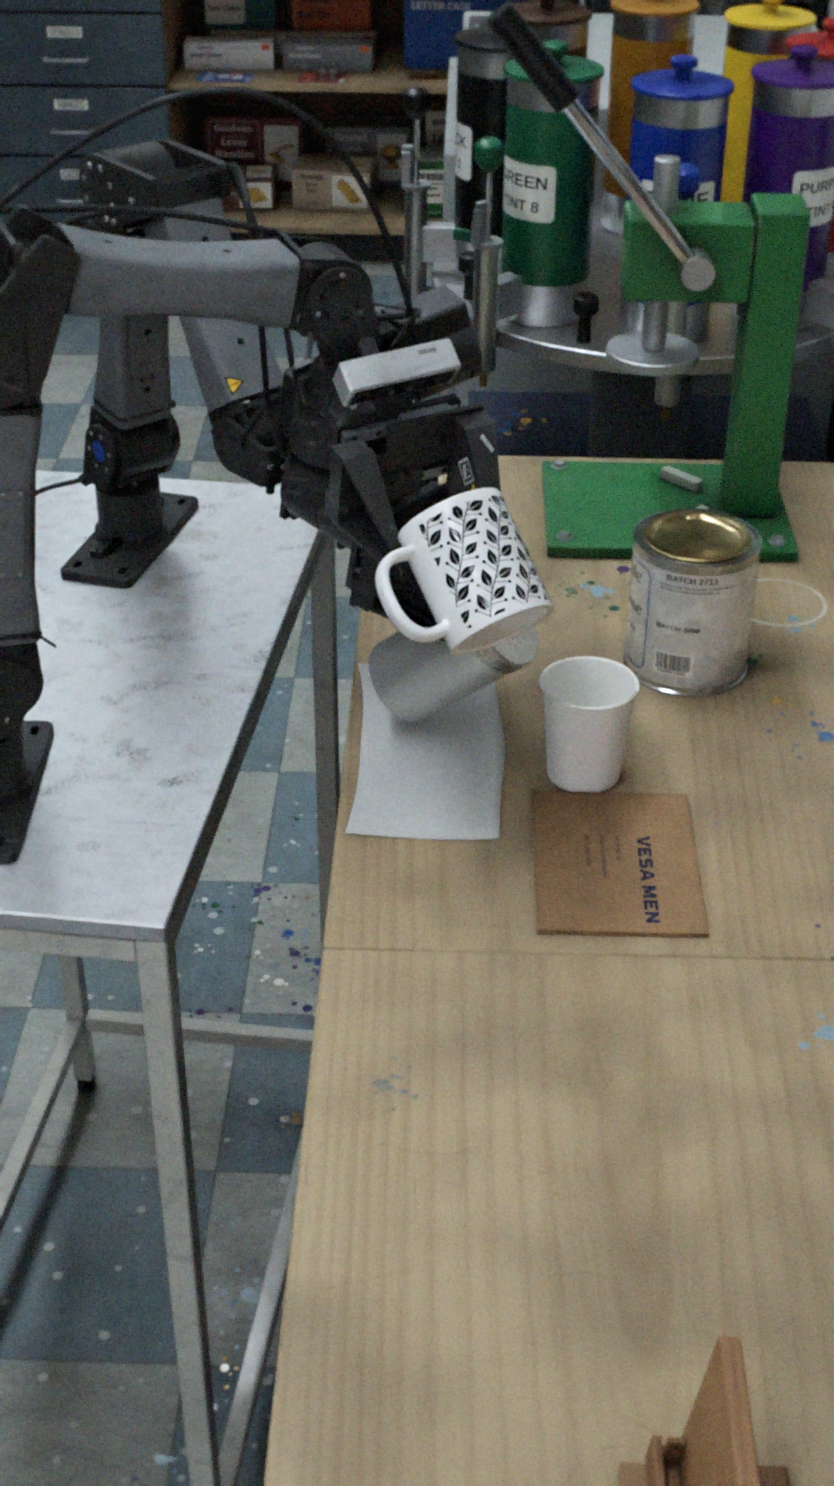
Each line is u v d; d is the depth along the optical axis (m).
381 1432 1.033
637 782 1.557
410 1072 1.270
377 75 5.040
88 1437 2.072
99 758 1.576
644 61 2.362
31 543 1.411
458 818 1.511
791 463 2.072
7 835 1.468
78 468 4.124
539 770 1.571
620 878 1.442
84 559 1.847
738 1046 1.293
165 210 1.384
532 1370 1.068
